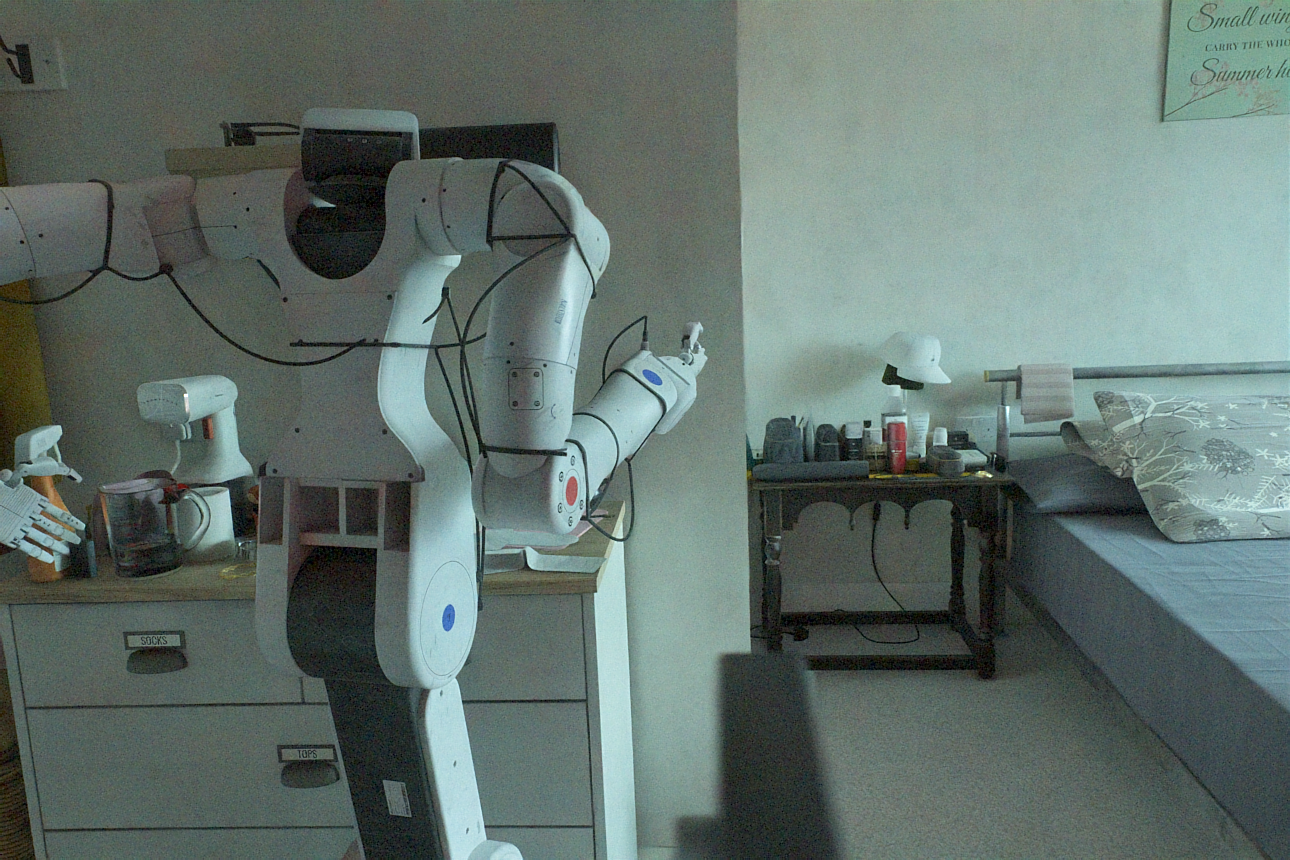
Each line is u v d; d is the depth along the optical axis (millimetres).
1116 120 3179
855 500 2983
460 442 1913
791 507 3001
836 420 3412
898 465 3006
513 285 1000
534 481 989
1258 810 1779
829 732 2764
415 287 1106
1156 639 2182
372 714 1174
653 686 1976
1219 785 1904
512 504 999
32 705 1565
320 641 1104
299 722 1540
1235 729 1859
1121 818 2326
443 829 1221
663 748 1999
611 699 1646
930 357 3136
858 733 2753
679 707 1980
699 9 1742
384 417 1094
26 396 1872
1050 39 3150
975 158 3228
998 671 3104
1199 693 1993
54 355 1937
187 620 1522
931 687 3012
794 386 3401
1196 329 3277
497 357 990
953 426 3388
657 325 1846
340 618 1094
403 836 1233
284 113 1824
